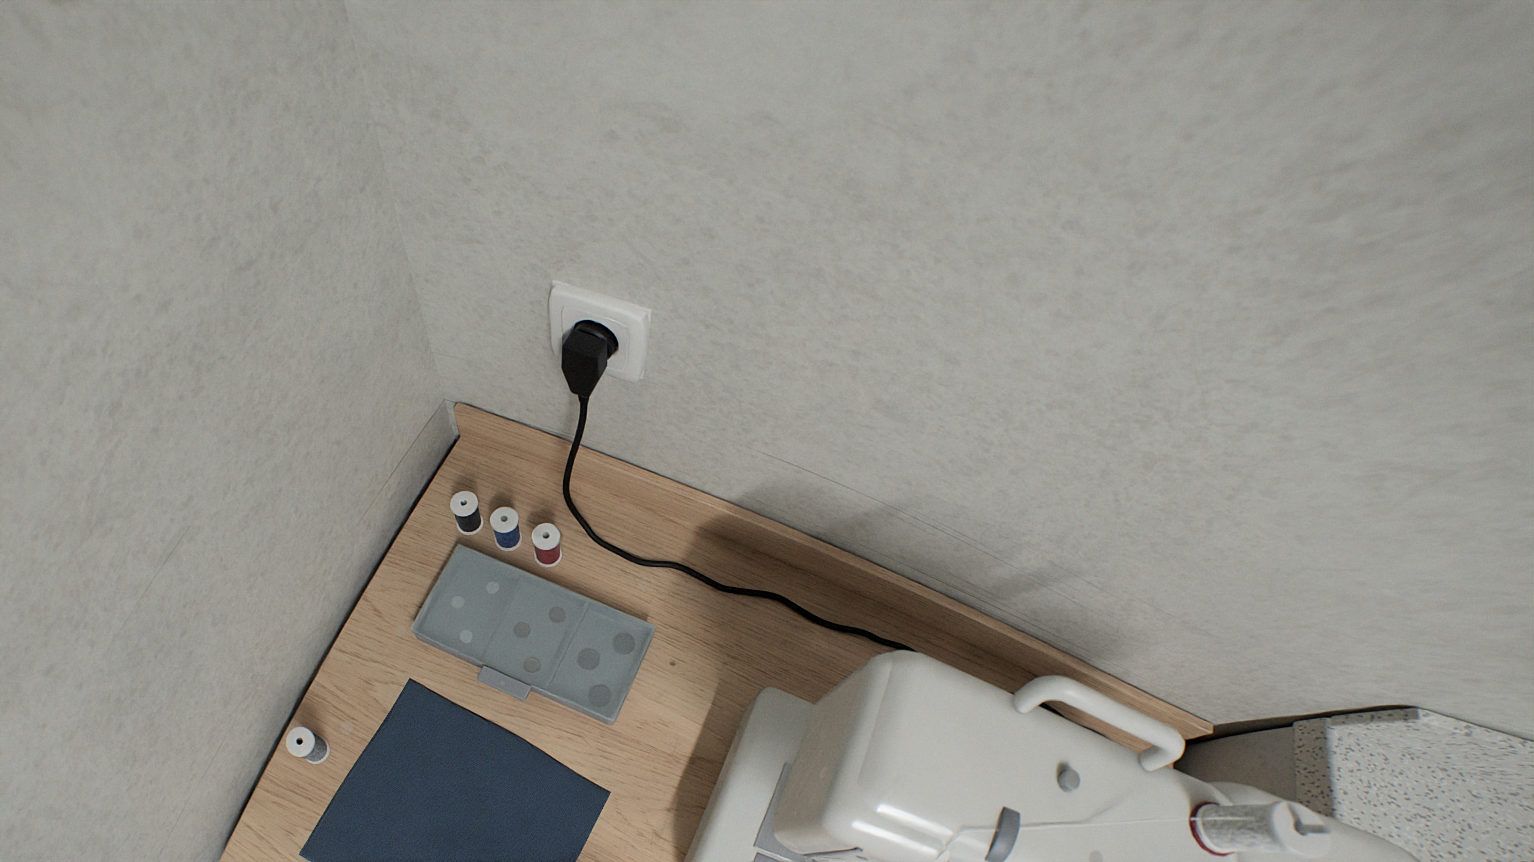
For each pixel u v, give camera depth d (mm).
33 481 290
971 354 385
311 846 588
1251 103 220
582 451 684
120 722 421
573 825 599
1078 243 285
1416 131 216
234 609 515
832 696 422
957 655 658
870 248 355
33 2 213
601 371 520
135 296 303
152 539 396
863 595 679
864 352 429
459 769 617
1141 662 559
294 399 482
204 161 300
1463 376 268
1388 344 266
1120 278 289
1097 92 232
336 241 439
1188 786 326
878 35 248
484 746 625
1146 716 309
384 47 346
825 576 681
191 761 524
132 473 357
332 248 439
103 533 352
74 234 255
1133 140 240
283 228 383
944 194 301
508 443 720
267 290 399
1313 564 375
